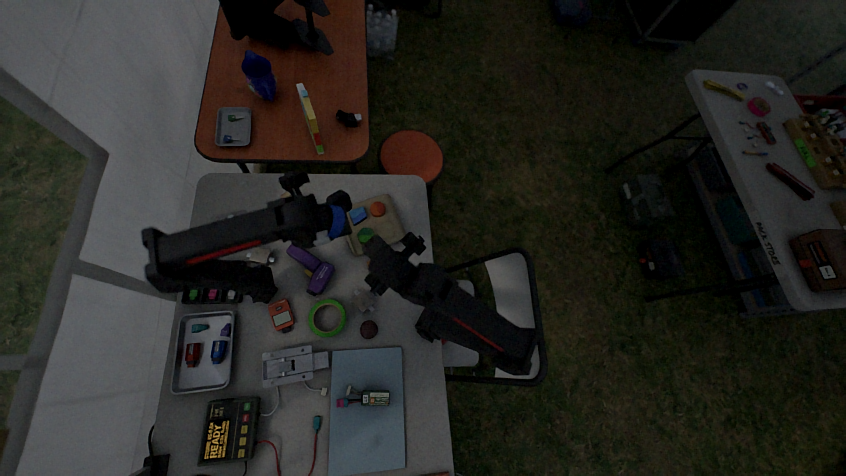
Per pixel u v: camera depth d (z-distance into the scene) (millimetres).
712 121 1544
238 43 1244
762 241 1361
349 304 969
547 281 1895
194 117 1142
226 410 793
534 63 2558
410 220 1098
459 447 1534
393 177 1146
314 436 838
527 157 2215
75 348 655
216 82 1167
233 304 918
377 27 2137
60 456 618
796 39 3316
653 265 1961
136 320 831
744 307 2068
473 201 2023
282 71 1231
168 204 979
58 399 617
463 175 2079
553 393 1691
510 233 1985
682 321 1961
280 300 929
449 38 2504
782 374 1943
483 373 1670
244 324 904
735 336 1983
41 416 583
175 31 1035
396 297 999
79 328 664
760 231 1367
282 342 904
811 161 1507
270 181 1066
